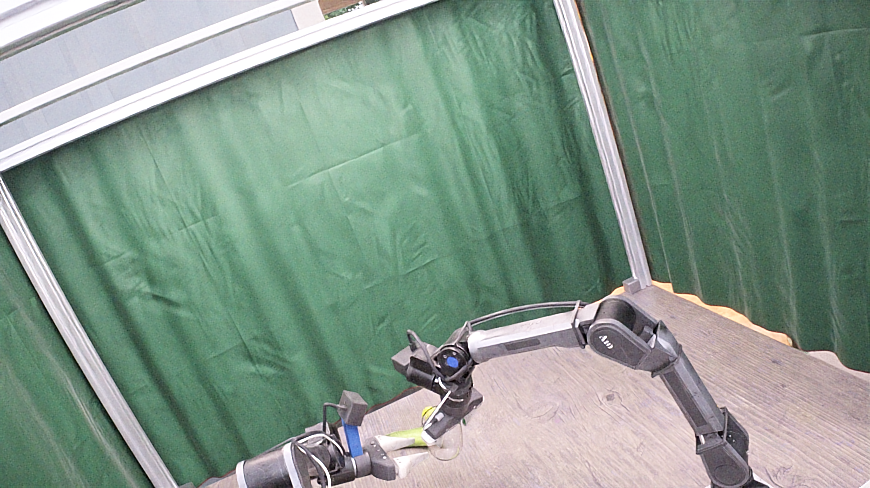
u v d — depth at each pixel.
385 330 1.614
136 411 1.461
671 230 1.544
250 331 1.520
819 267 1.092
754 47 1.008
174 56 1.561
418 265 1.585
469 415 1.139
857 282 0.991
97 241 1.360
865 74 0.809
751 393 1.136
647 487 1.018
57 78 1.494
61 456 1.156
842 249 0.990
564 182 1.651
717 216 1.351
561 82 1.599
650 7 1.250
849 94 0.864
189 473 1.535
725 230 1.343
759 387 1.143
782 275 1.193
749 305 1.339
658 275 1.712
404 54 1.477
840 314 1.054
